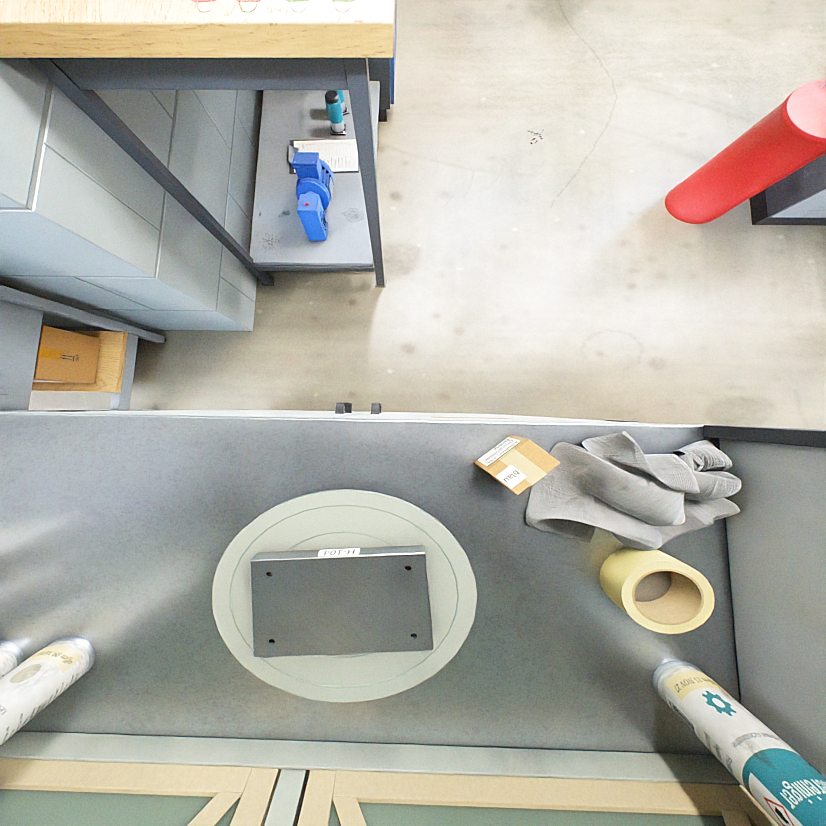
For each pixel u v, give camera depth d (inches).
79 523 12.56
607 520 10.44
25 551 12.48
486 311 48.09
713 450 11.20
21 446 12.93
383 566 10.22
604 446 12.09
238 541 10.97
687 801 10.11
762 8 53.15
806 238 48.66
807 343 46.89
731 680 11.63
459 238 49.43
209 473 12.71
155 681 11.90
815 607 9.56
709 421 45.85
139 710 11.79
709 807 9.96
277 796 9.99
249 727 11.68
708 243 48.79
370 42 15.72
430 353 47.51
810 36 52.45
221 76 18.23
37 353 33.56
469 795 10.16
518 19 53.56
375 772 10.76
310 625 10.05
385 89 46.33
